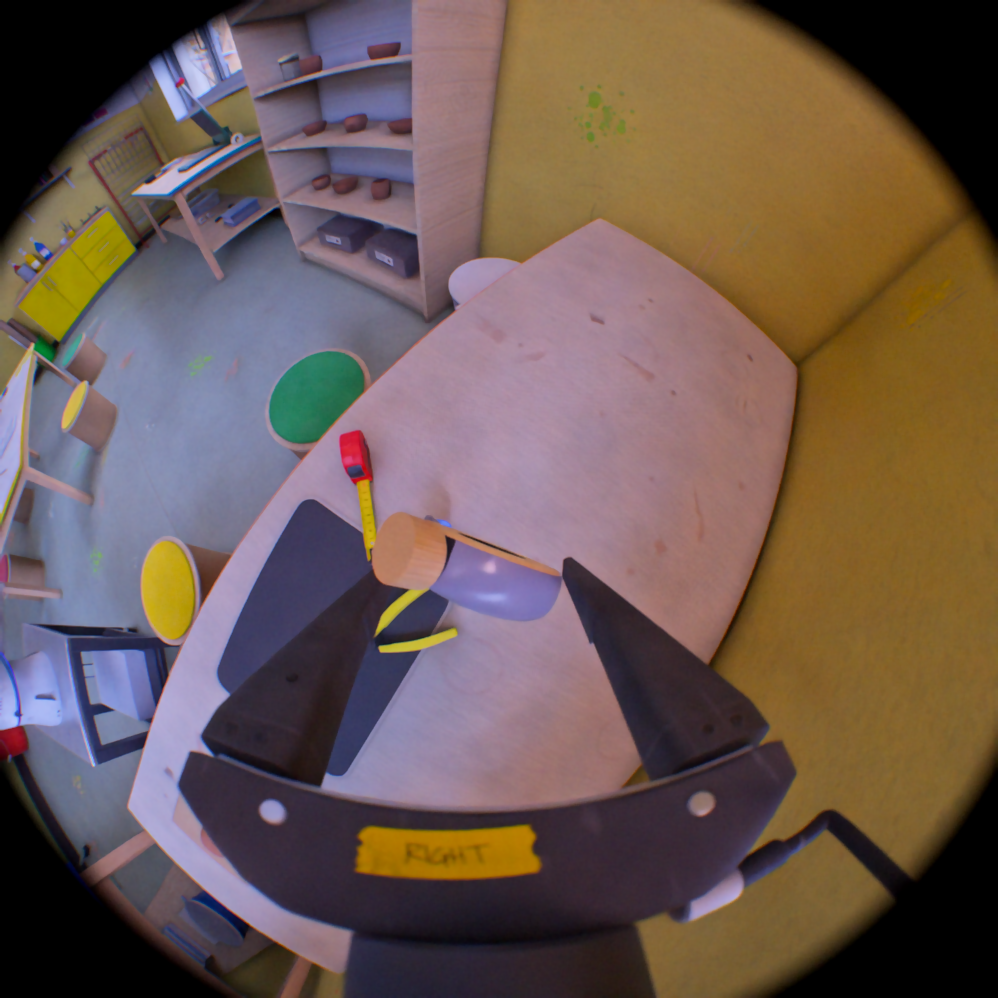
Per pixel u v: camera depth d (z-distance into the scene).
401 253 1.014
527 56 0.268
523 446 0.468
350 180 0.819
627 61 0.205
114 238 0.892
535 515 0.447
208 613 0.365
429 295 1.042
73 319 0.965
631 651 0.099
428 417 0.466
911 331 0.192
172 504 0.907
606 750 0.377
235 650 0.357
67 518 0.763
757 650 0.351
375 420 0.459
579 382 0.503
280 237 1.295
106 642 0.384
